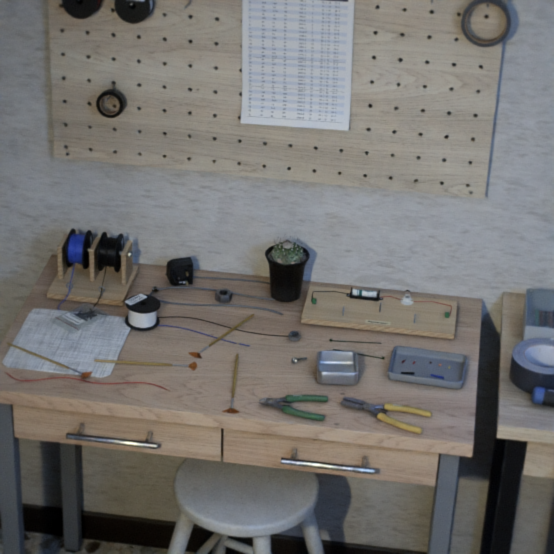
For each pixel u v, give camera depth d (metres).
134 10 2.894
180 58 2.986
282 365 2.932
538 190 3.041
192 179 3.141
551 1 2.850
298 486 3.115
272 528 3.010
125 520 3.594
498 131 2.992
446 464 2.798
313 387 2.871
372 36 2.907
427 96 2.950
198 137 3.064
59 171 3.177
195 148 3.077
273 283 3.119
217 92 3.010
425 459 2.801
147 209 3.191
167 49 2.980
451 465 2.798
